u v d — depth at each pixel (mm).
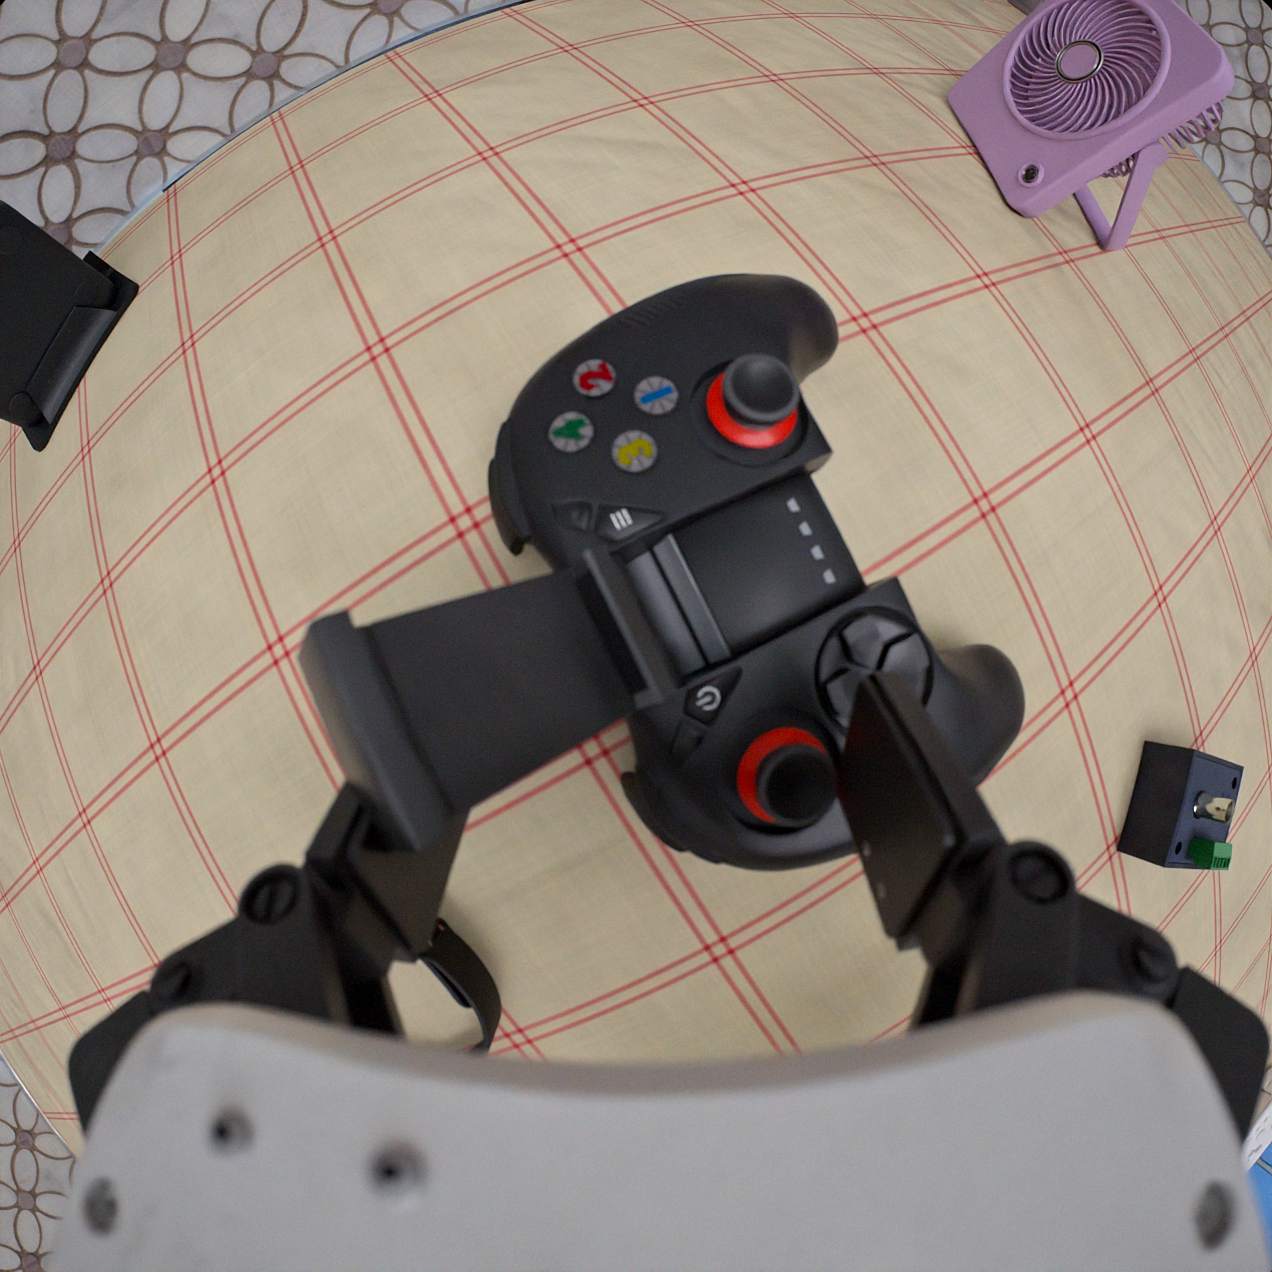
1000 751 117
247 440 149
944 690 110
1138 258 158
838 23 162
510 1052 142
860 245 154
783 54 159
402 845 58
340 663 58
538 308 151
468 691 79
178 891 143
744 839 108
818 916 145
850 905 145
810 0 164
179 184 155
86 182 112
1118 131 86
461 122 155
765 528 119
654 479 111
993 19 169
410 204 153
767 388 101
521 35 159
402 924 68
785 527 119
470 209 153
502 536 134
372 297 151
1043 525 150
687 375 112
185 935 142
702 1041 143
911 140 157
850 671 109
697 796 109
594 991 144
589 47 158
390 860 68
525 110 156
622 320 113
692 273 152
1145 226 160
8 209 63
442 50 158
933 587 149
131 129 106
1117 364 154
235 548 148
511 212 153
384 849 65
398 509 149
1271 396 157
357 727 57
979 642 149
